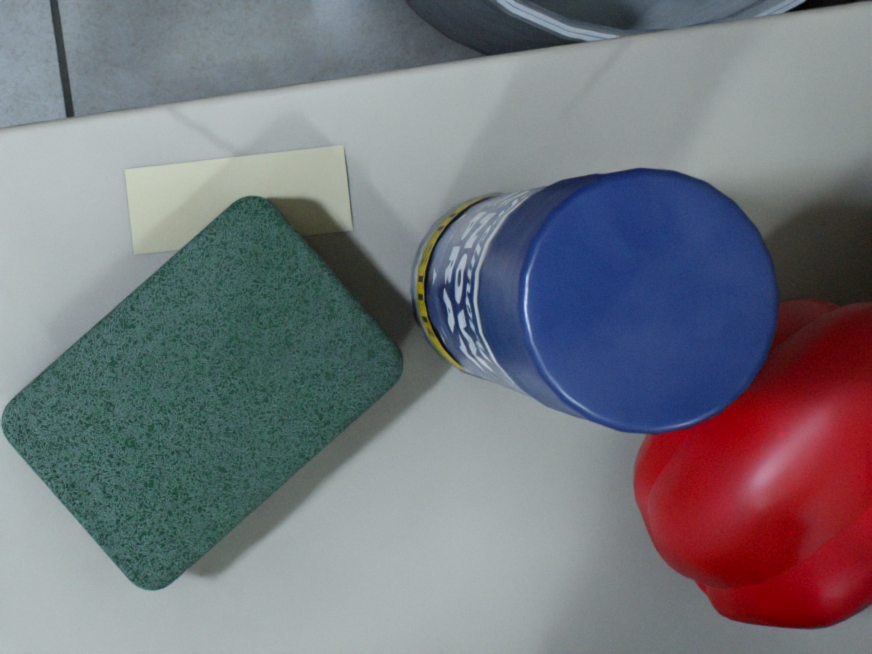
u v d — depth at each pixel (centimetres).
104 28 152.3
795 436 54.5
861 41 61.9
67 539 61.6
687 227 42.3
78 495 58.3
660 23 135.9
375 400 58.4
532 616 61.4
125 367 58.4
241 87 152.1
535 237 42.4
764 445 54.7
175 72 152.2
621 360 42.2
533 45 134.7
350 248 61.8
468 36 144.2
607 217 42.3
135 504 58.3
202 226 61.8
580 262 42.3
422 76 61.9
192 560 58.3
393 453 61.6
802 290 61.7
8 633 61.5
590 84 61.9
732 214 42.3
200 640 61.4
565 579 61.4
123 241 61.8
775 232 61.7
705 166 61.8
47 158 61.9
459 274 51.4
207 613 61.5
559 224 42.3
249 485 58.3
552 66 61.9
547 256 42.3
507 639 61.4
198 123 61.9
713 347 42.2
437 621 61.4
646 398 42.2
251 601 61.5
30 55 152.3
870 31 61.9
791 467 54.4
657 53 61.9
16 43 152.3
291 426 58.3
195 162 61.8
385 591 61.4
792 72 61.9
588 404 42.2
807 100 61.8
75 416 58.4
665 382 42.2
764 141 61.8
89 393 58.4
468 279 49.7
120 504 58.3
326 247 61.8
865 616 61.3
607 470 61.5
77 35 152.3
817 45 61.9
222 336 58.4
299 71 152.1
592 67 61.9
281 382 58.4
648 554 61.4
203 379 58.4
